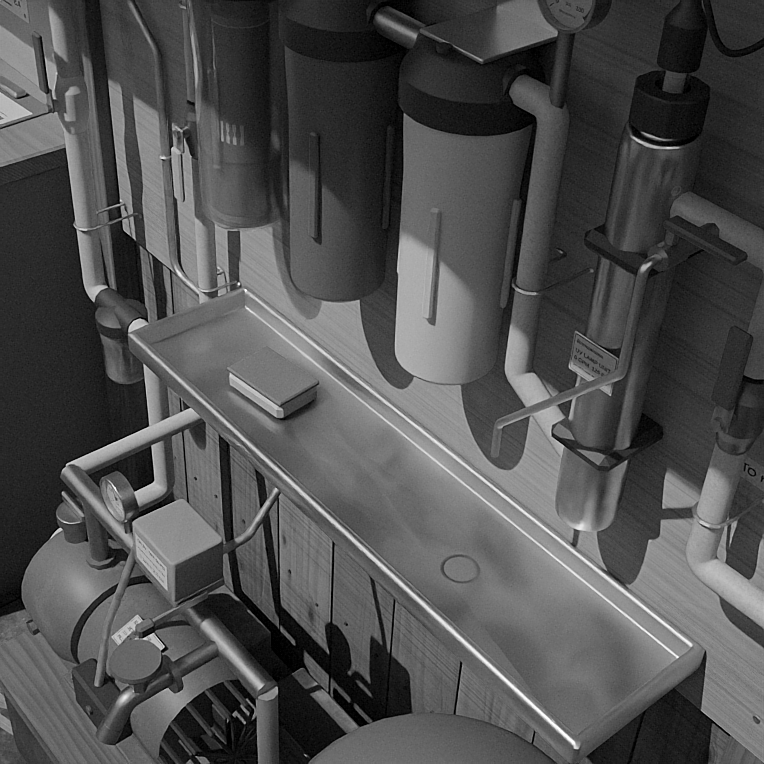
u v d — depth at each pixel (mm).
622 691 1201
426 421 1461
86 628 1706
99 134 1826
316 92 1176
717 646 1204
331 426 1495
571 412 1120
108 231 1932
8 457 2139
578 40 1049
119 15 1680
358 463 1444
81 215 1818
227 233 1673
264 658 2040
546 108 1001
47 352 2077
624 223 971
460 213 1097
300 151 1233
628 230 971
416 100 1043
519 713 1173
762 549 1106
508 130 1044
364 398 1529
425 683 1772
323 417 1507
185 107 1632
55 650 1762
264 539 2025
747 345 911
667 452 1155
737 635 1175
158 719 1595
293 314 1615
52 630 1734
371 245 1297
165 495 1990
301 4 1137
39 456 2186
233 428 1445
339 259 1293
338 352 1561
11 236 1912
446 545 1346
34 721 1813
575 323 1188
